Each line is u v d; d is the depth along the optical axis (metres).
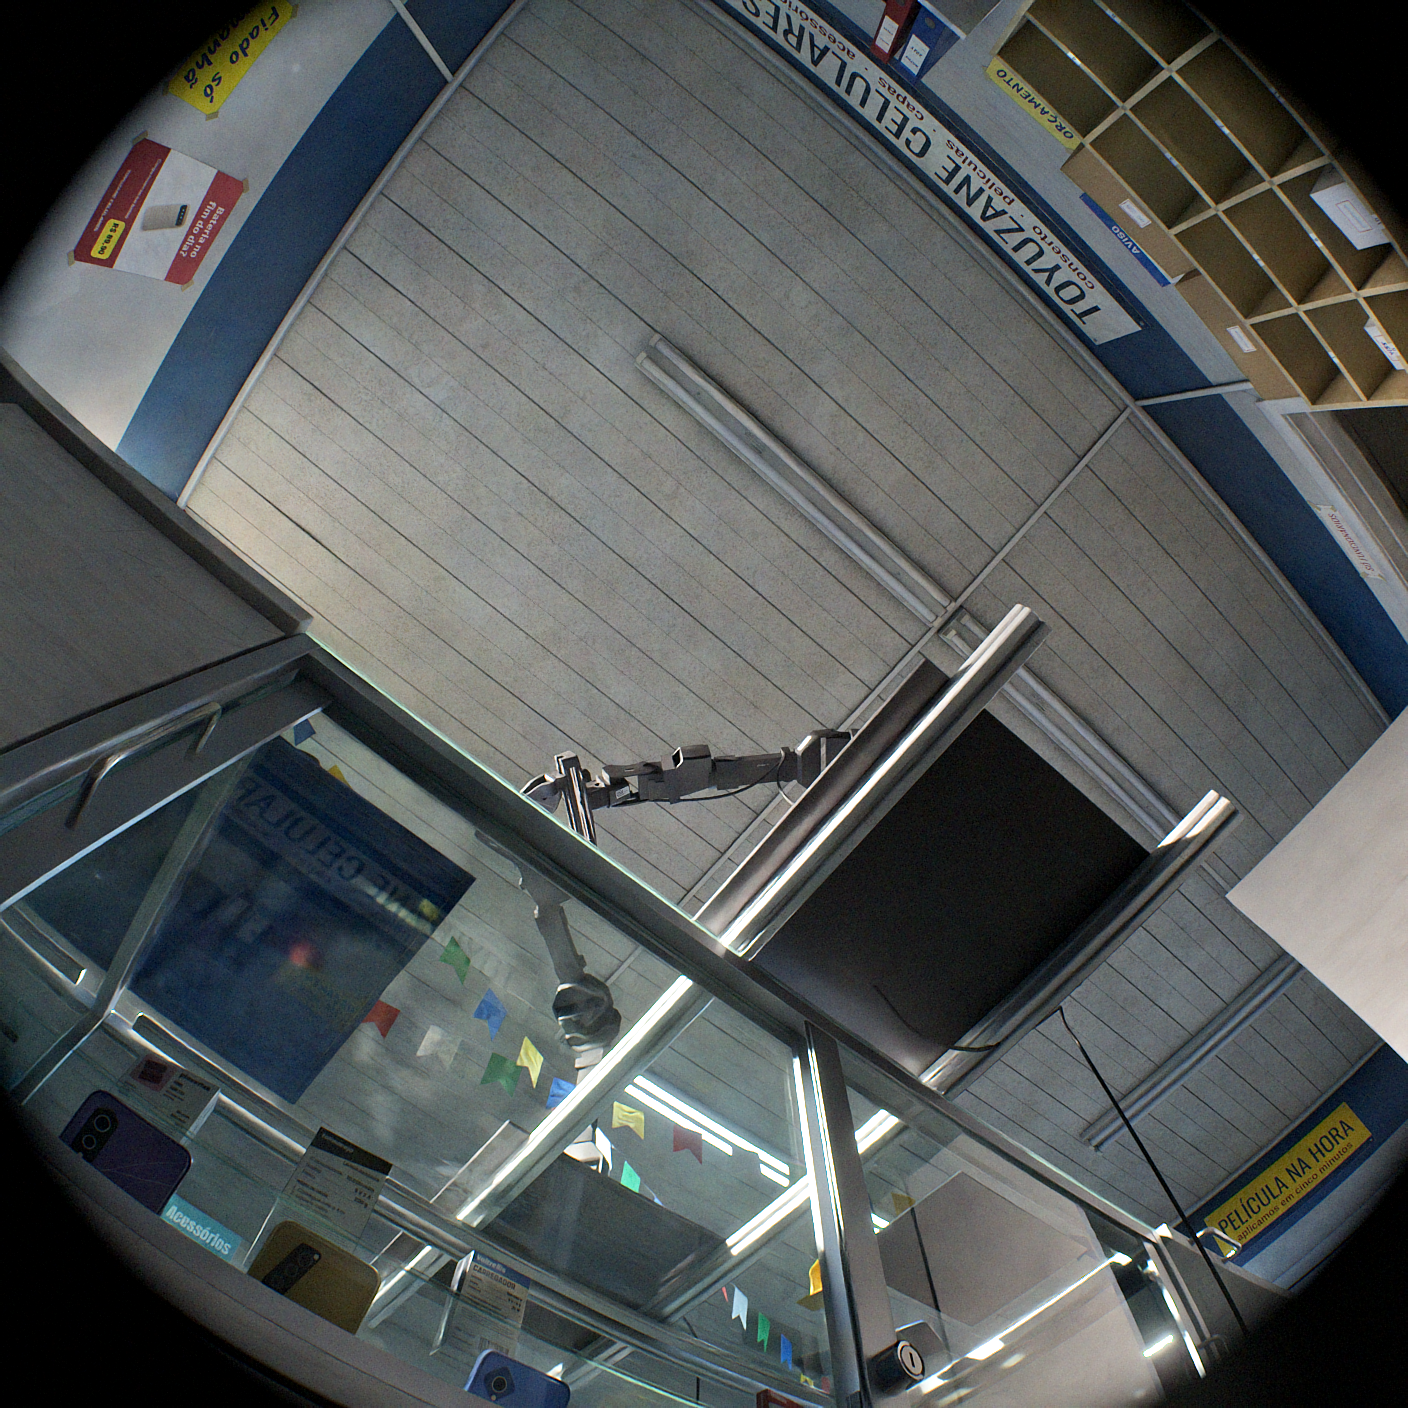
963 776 0.674
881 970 0.731
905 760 0.637
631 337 2.134
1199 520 2.287
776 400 2.186
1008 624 0.622
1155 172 1.084
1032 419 2.203
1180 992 2.800
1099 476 2.250
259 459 2.212
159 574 0.505
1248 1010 2.754
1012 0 1.157
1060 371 2.163
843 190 2.022
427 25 1.644
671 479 2.247
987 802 0.681
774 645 2.394
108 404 1.658
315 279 2.048
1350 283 0.884
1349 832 1.770
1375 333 0.933
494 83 1.924
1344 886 1.690
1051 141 1.456
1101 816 0.687
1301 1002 2.838
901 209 2.036
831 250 2.069
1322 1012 2.860
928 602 2.324
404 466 2.228
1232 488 2.138
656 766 1.081
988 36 1.296
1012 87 1.386
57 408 0.533
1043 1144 3.015
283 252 1.864
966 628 2.348
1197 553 2.317
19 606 0.377
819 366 2.160
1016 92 1.392
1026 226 1.812
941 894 0.708
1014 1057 2.871
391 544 2.293
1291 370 1.170
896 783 0.646
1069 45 0.917
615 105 1.950
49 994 0.547
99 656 0.401
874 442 2.221
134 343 1.601
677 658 2.403
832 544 2.306
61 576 0.423
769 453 2.196
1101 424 2.206
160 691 0.419
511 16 1.854
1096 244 1.662
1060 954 0.716
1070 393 2.181
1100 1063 2.892
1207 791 2.553
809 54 1.791
